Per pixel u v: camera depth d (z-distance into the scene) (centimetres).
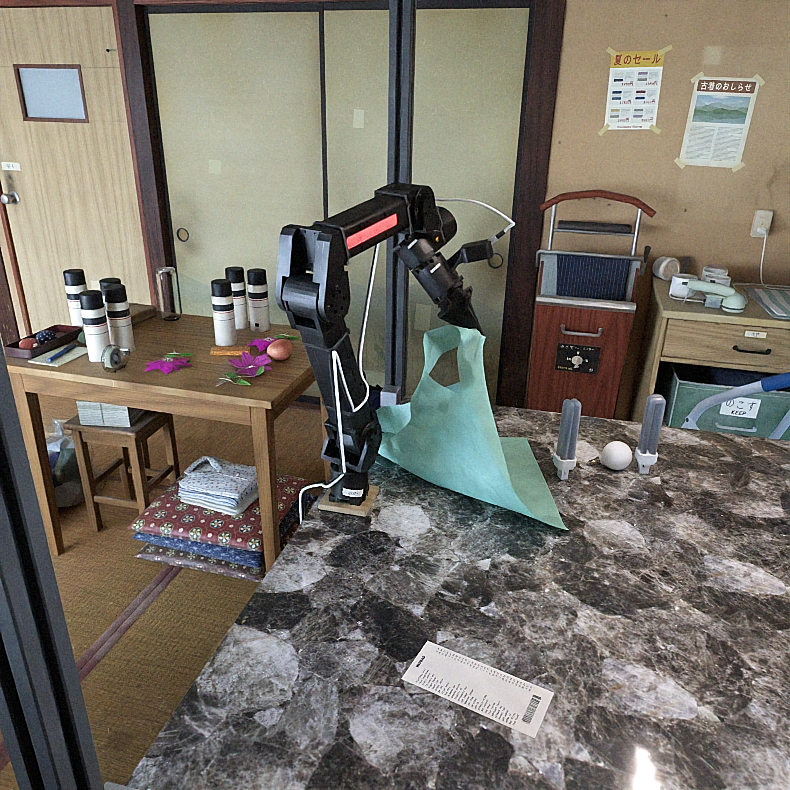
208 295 332.3
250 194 305.9
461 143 269.4
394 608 87.6
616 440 132.1
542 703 74.1
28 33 300.5
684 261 262.5
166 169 312.4
